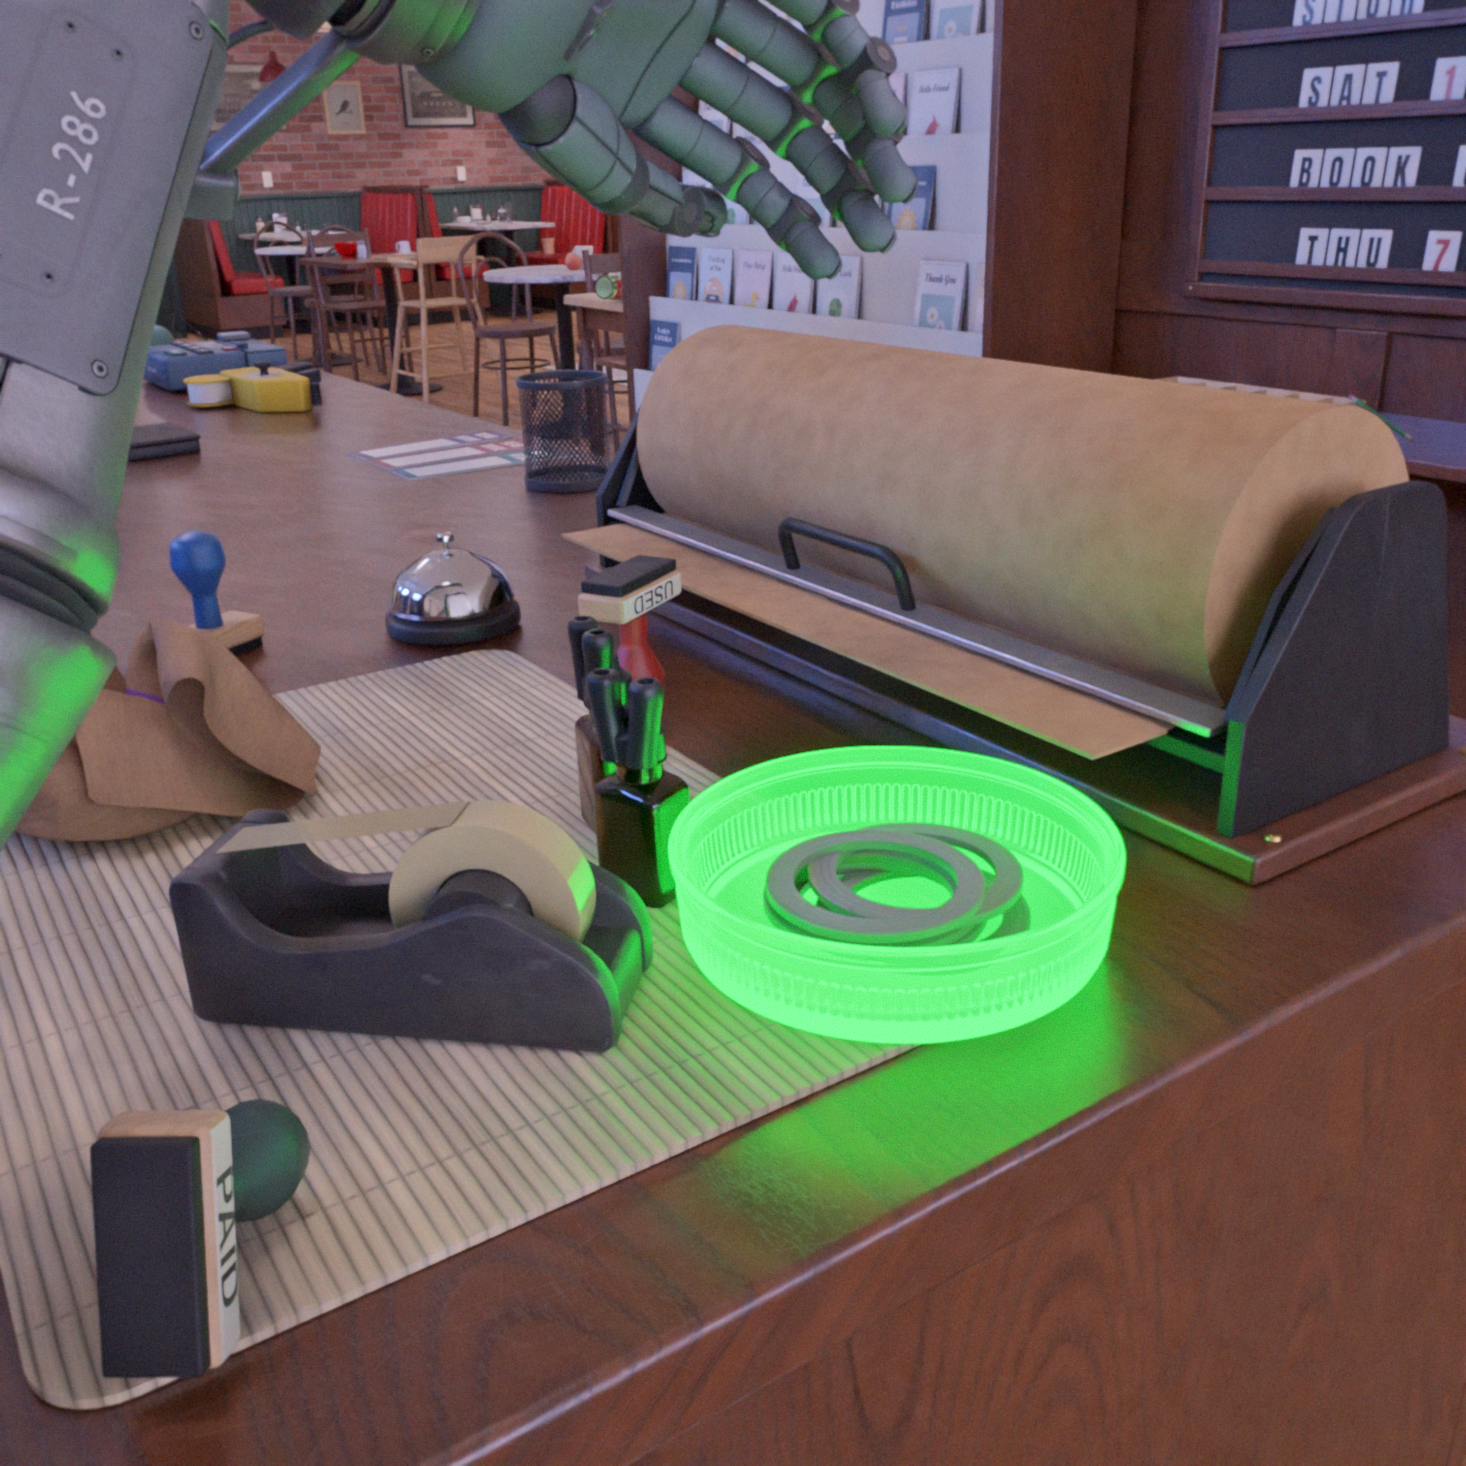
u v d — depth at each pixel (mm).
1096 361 2577
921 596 732
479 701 754
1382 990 504
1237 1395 585
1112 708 593
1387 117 2048
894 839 533
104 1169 319
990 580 664
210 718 601
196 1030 470
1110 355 2593
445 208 12600
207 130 354
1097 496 602
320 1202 390
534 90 456
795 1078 437
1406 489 552
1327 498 584
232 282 10708
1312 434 565
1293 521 575
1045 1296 474
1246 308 2342
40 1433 325
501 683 780
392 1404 330
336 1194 393
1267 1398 603
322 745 702
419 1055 454
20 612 291
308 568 1033
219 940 457
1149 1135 443
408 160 12304
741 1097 429
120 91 327
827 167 543
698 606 870
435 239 7041
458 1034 455
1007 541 644
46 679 298
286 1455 317
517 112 463
